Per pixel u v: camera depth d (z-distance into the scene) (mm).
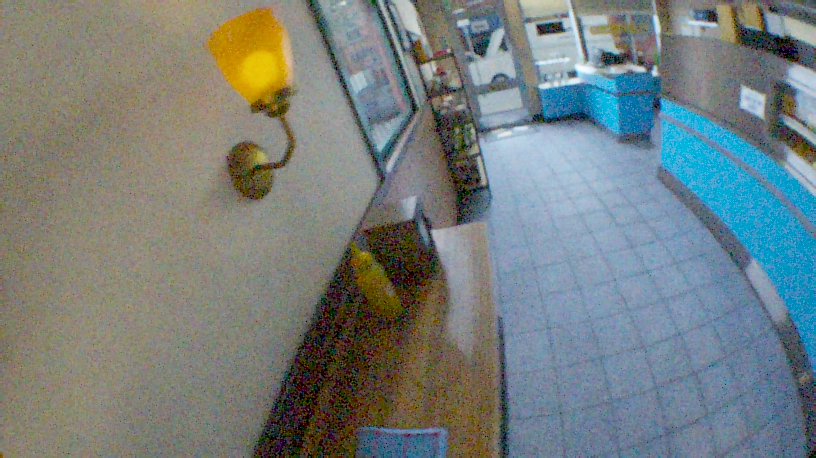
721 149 1067
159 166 262
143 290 221
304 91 607
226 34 250
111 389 143
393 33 1671
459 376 440
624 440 762
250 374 337
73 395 95
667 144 1826
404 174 1260
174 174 285
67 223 138
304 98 604
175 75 279
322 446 385
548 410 1077
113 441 113
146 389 184
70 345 114
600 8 3005
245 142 410
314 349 470
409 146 1441
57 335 102
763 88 500
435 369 467
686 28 2265
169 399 207
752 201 836
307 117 608
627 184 2219
